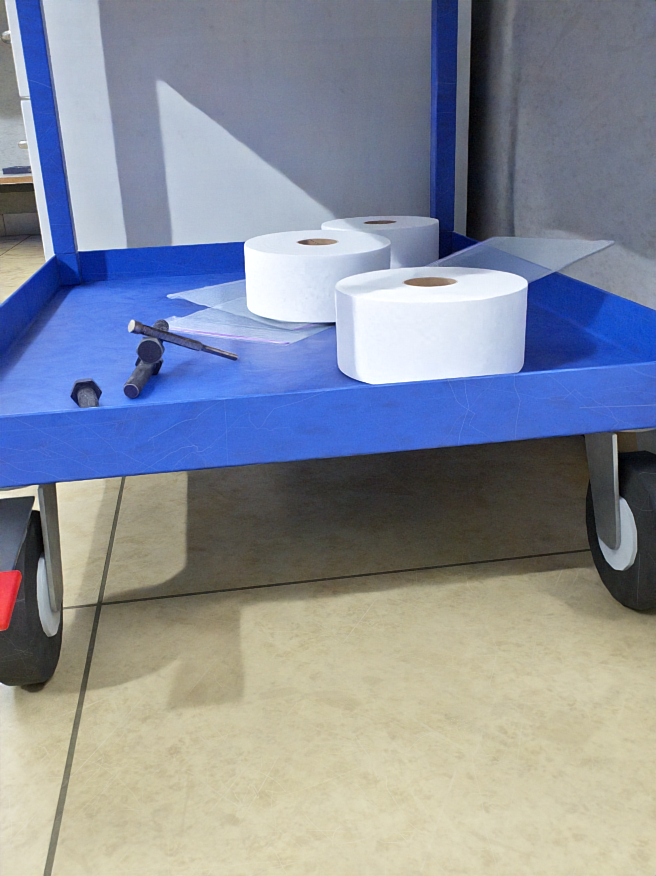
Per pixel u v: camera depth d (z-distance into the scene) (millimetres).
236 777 409
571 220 852
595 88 777
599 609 535
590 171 802
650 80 684
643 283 723
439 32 932
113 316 798
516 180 989
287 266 702
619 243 759
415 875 352
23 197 2647
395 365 541
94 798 399
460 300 520
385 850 364
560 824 374
